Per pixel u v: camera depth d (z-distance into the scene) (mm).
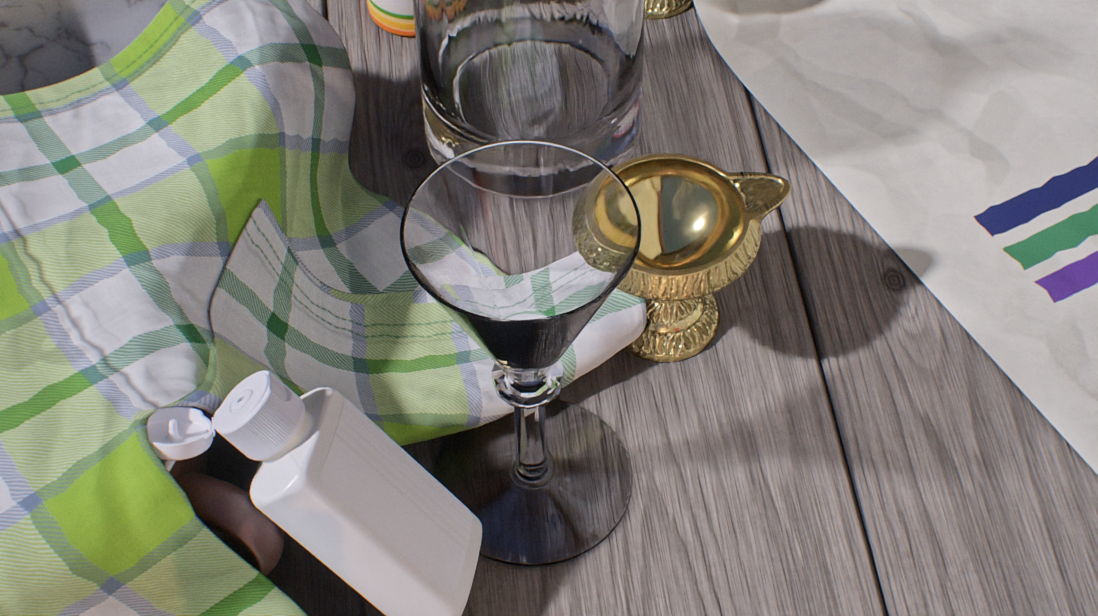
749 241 587
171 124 619
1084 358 621
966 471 594
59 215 585
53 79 676
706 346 628
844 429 607
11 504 504
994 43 719
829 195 672
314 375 596
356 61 722
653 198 617
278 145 614
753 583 569
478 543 560
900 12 731
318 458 516
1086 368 618
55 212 587
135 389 530
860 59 715
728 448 602
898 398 613
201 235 580
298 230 631
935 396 613
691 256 612
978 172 675
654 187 617
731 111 701
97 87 646
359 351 618
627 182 613
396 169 685
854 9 733
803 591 567
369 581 532
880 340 629
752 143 690
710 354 627
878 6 734
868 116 695
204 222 583
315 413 526
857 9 733
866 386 616
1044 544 576
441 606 539
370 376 608
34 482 508
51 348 544
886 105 698
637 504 589
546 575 573
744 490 591
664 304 617
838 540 579
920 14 731
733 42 720
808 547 577
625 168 606
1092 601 563
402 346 624
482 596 568
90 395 530
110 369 537
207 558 518
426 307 636
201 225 581
